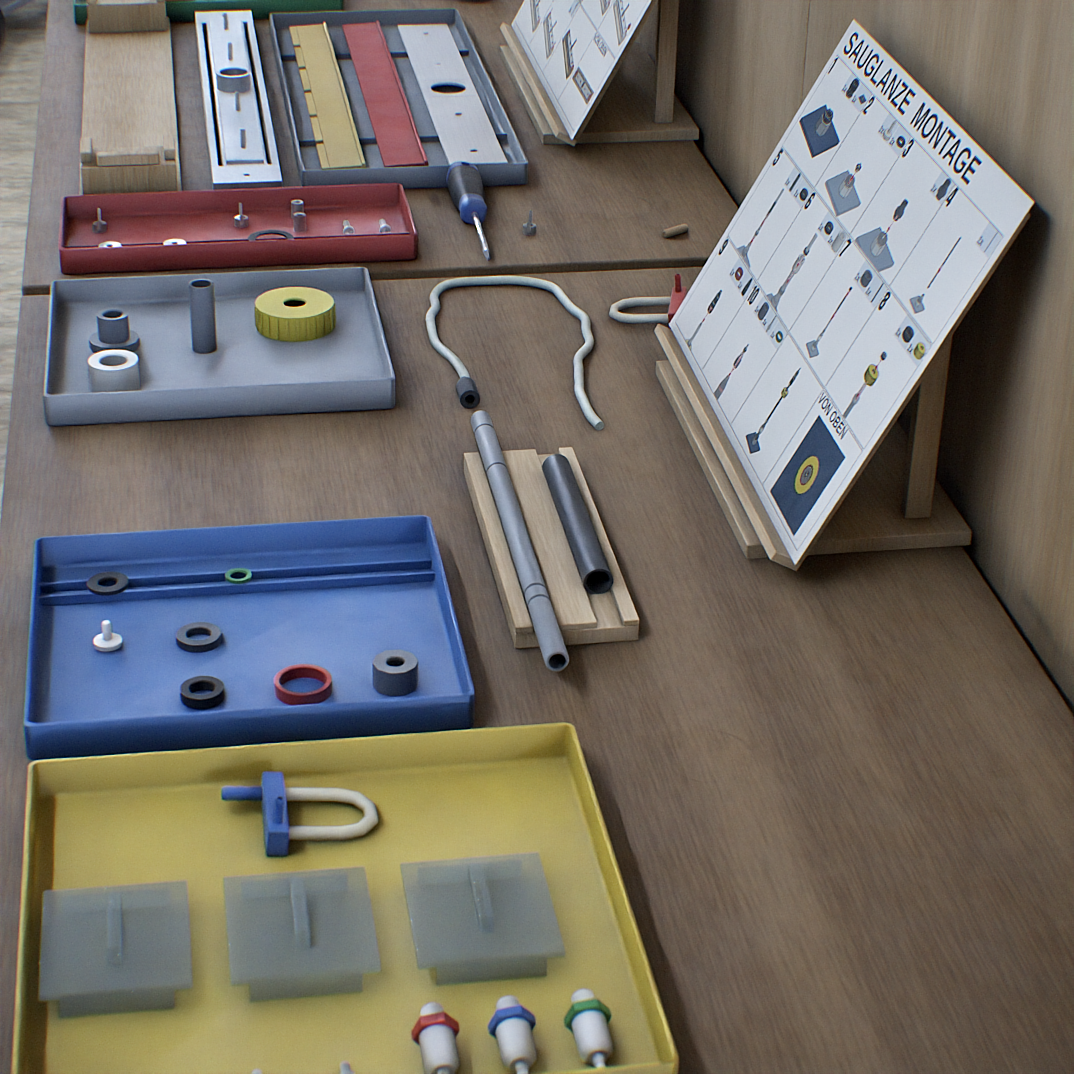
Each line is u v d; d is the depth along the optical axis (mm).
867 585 1612
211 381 1874
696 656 1524
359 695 1466
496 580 1598
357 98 2526
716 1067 1173
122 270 2080
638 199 2278
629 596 1558
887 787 1396
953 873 1321
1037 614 1568
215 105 2467
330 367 1903
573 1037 1185
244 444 1784
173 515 1680
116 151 2232
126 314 1890
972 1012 1215
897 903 1296
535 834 1339
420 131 2433
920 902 1297
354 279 2037
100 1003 1188
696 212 2250
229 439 1791
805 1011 1213
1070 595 1507
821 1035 1196
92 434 1793
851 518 1674
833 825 1360
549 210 2246
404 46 2700
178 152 2336
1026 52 1525
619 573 1585
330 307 1958
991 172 1547
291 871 1303
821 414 1639
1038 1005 1221
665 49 2410
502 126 2441
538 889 1274
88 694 1459
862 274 1662
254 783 1377
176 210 2203
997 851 1341
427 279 2084
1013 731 1453
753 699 1479
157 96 2493
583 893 1291
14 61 5400
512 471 1717
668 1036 1149
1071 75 1452
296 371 1895
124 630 1529
